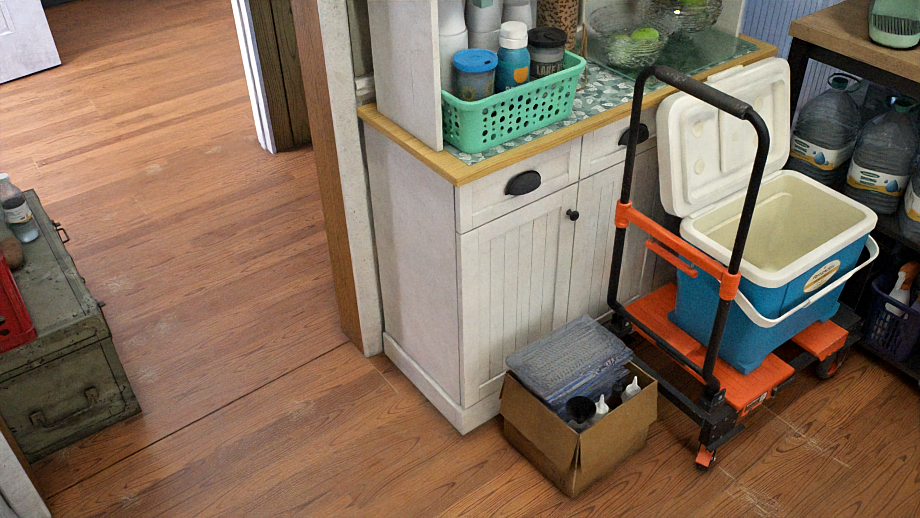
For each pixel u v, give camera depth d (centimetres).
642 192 204.9
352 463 201.1
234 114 356.2
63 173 318.0
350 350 233.9
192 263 268.7
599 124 176.1
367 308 220.5
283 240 278.4
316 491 194.4
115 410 210.7
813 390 218.0
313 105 189.6
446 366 201.5
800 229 210.9
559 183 180.3
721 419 185.1
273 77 309.8
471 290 180.0
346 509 190.2
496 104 159.1
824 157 211.0
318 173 204.6
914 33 189.3
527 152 165.8
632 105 165.1
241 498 193.0
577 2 176.7
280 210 293.5
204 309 249.6
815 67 312.6
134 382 224.6
